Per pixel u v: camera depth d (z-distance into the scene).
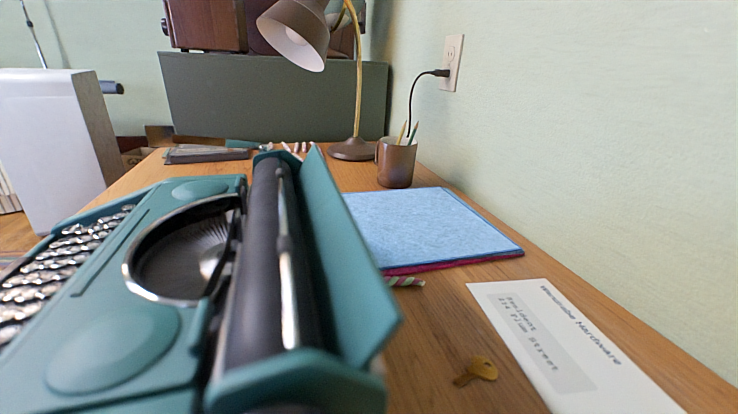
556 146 0.440
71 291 0.190
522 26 0.483
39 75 1.489
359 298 0.138
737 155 0.267
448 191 0.608
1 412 0.126
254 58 0.881
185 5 0.793
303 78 0.937
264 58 0.888
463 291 0.353
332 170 0.721
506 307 0.331
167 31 0.833
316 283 0.182
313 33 0.585
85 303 0.181
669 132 0.312
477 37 0.590
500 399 0.240
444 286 0.360
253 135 0.967
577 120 0.406
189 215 0.345
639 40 0.332
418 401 0.236
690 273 0.304
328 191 0.233
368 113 1.034
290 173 0.322
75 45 2.783
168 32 0.807
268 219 0.205
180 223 0.330
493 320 0.313
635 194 0.346
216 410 0.100
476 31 0.592
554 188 0.448
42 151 1.584
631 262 0.355
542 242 0.476
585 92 0.393
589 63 0.386
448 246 0.421
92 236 0.287
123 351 0.148
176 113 0.887
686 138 0.300
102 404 0.133
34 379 0.139
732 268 0.276
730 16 0.266
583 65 0.393
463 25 0.630
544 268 0.401
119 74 2.951
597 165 0.385
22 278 0.243
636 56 0.336
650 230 0.335
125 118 3.110
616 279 0.373
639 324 0.318
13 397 0.131
